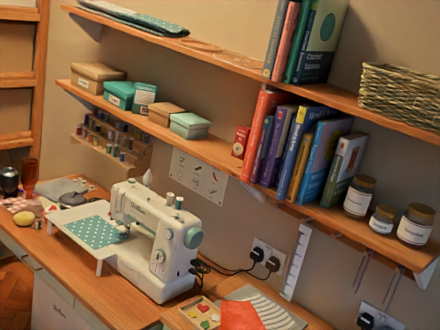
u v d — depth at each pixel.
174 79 1.959
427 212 1.283
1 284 2.716
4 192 2.074
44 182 2.260
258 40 1.670
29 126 2.755
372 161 1.477
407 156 1.407
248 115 1.750
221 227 1.926
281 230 1.740
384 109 1.296
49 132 2.629
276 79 1.380
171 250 1.597
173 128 1.791
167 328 1.558
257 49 1.679
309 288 1.703
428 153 1.367
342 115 1.516
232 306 1.619
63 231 1.818
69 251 1.839
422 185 1.393
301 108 1.336
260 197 1.718
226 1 1.730
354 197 1.386
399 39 1.367
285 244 1.738
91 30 2.158
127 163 2.089
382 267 1.513
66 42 2.393
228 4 1.727
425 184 1.387
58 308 2.252
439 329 1.429
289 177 1.411
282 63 1.371
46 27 2.455
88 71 2.023
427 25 1.314
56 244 1.864
